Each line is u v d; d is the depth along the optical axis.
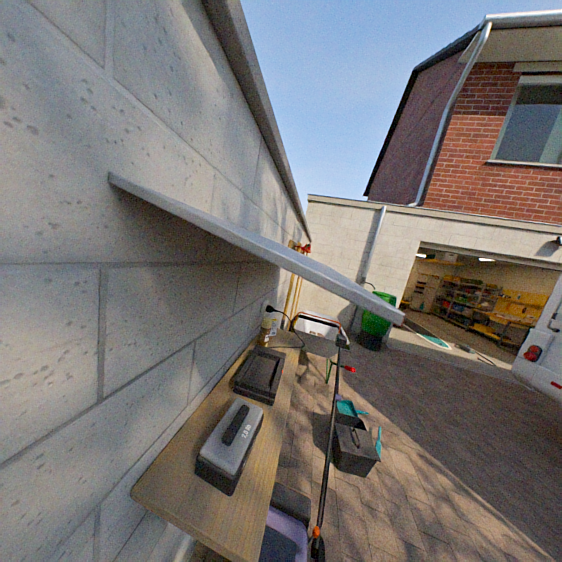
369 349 3.278
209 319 0.485
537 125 3.891
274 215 0.845
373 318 3.196
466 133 2.979
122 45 0.186
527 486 1.424
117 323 0.247
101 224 0.204
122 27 0.183
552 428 2.162
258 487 0.379
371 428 1.662
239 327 0.733
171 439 0.442
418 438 1.656
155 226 0.269
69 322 0.196
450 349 4.112
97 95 0.176
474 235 3.124
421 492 1.239
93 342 0.224
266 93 0.432
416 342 4.171
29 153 0.146
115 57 0.183
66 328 0.195
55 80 0.150
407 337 4.392
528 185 2.876
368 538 0.977
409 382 2.516
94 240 0.201
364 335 3.357
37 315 0.171
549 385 1.816
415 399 2.186
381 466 1.353
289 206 1.107
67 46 0.152
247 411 0.460
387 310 0.146
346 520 1.029
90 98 0.172
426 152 3.617
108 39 0.175
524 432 2.003
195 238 0.359
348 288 0.151
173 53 0.236
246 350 0.863
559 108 3.474
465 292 6.798
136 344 0.284
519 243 2.992
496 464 1.557
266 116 0.463
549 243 2.903
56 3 0.142
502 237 3.036
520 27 2.408
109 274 0.223
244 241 0.168
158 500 0.333
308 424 1.574
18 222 0.149
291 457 1.293
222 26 0.285
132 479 0.344
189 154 0.298
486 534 1.090
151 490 0.344
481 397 2.506
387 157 6.664
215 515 0.329
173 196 0.287
